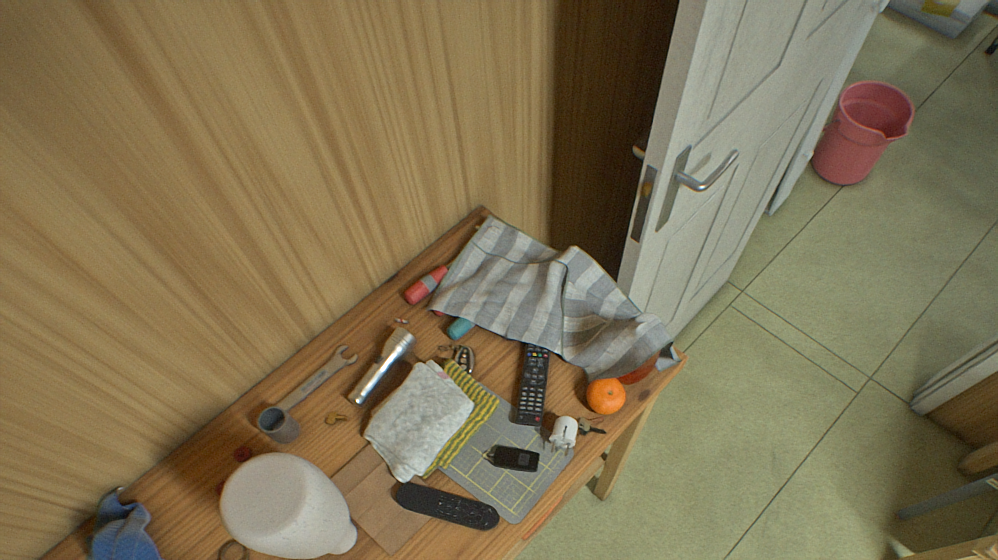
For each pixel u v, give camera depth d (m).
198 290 0.718
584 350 0.876
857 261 2.066
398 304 0.969
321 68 0.646
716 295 2.013
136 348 0.706
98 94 0.506
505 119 0.946
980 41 2.508
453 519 0.812
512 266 0.987
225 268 0.726
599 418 0.885
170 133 0.572
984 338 1.943
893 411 1.842
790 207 2.161
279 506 0.588
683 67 0.691
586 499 1.736
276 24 0.579
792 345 1.935
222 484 0.845
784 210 2.156
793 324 1.967
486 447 0.868
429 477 0.854
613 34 1.015
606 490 1.613
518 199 1.138
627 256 1.041
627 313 0.946
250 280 0.769
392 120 0.771
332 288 0.901
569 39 0.934
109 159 0.546
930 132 2.304
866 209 2.156
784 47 0.922
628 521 1.710
